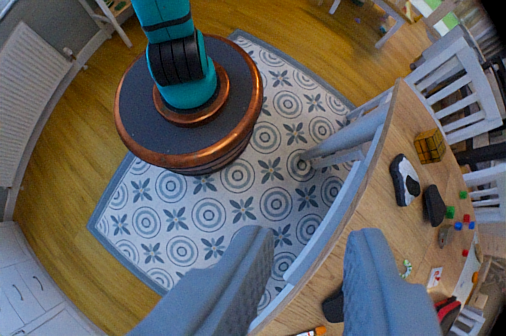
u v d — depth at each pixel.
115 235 0.995
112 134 1.045
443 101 0.979
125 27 1.123
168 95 0.472
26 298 0.589
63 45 0.811
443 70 0.278
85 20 0.818
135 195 1.011
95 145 1.043
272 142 1.018
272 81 1.047
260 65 1.057
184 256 0.980
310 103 1.032
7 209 0.935
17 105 0.668
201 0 1.127
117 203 1.009
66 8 0.600
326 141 0.692
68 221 1.008
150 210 1.003
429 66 0.318
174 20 0.261
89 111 1.064
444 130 0.422
